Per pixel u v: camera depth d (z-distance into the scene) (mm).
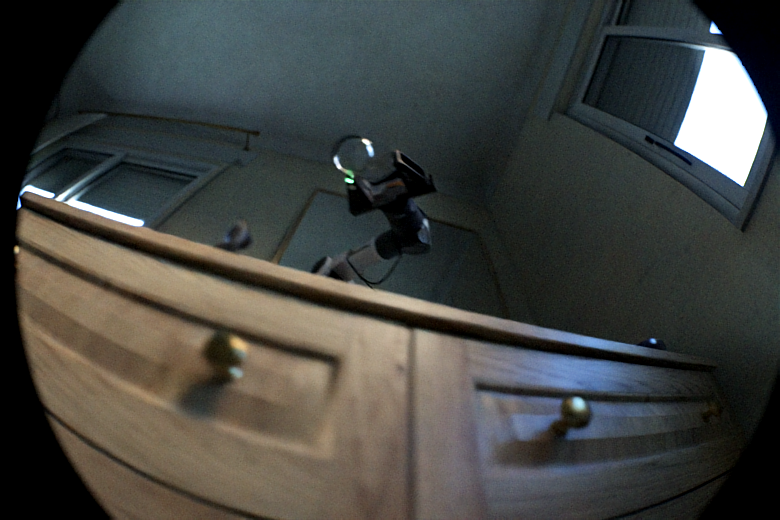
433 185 565
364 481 195
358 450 214
